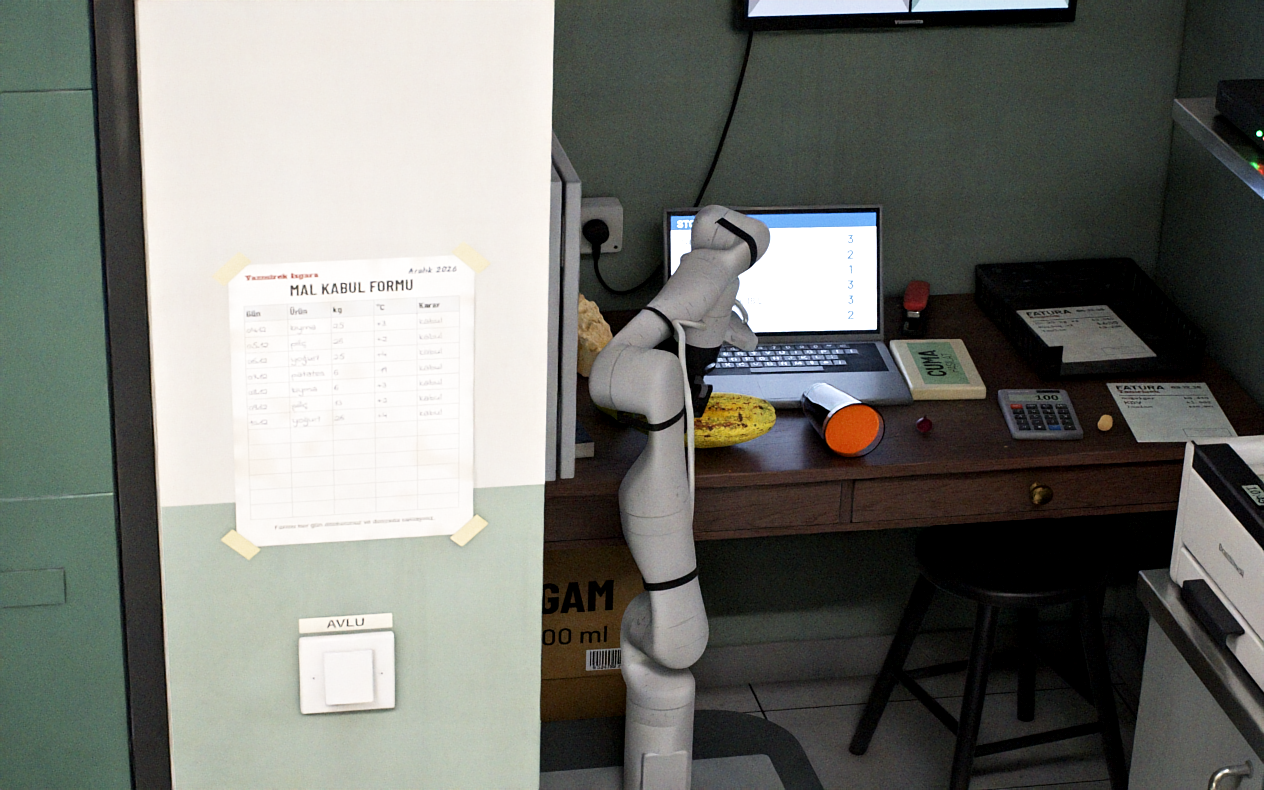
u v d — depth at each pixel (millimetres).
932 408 4432
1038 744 4688
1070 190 4817
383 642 2802
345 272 2630
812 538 5027
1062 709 5076
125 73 2586
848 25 4542
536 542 2796
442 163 2603
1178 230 4809
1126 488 4391
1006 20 4588
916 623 4773
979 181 4779
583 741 4386
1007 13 4583
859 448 4279
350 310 2648
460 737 2879
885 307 4786
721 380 4467
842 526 4330
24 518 2764
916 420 4391
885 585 5098
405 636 2815
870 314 4614
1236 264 4585
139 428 2744
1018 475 4345
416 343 2675
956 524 4748
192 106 2535
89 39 2566
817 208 4580
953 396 4457
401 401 2699
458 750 2885
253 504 2718
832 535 5032
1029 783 4854
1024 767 4900
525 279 2669
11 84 2570
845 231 4590
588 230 4614
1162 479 4396
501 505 2770
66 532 2779
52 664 2840
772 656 5112
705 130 4647
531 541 2794
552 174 3030
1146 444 4337
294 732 2841
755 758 4337
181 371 2646
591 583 4557
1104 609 5208
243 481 2705
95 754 2895
